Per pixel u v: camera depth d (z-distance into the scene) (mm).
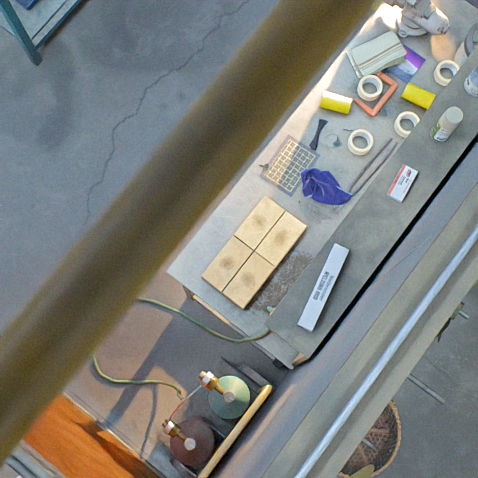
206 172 248
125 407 4182
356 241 2839
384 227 2852
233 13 4694
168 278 4337
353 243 2838
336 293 2797
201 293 3436
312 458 1613
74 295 237
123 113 4549
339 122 3616
